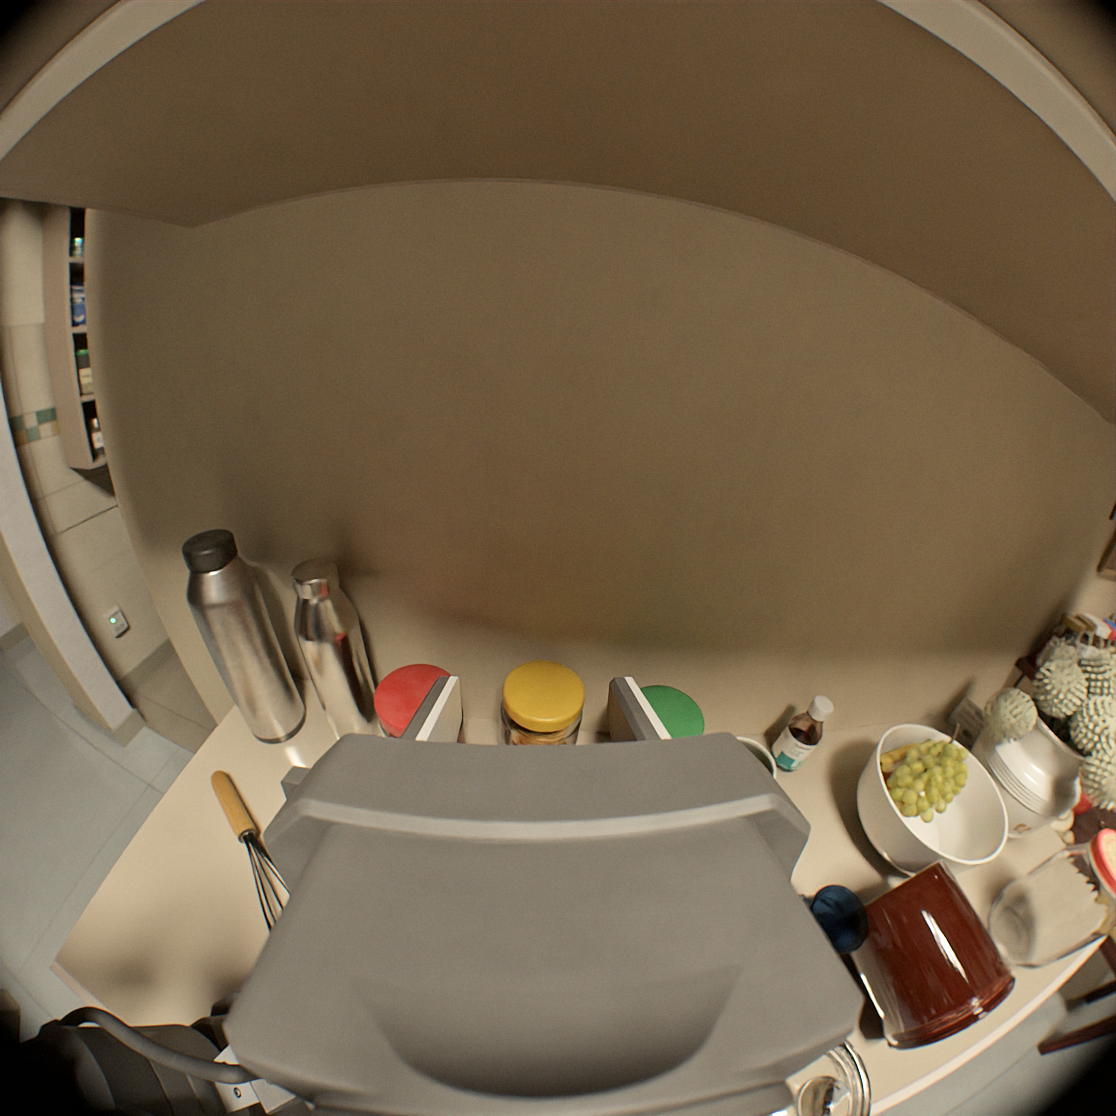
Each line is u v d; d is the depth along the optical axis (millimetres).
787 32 62
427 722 99
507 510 357
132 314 262
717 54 84
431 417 322
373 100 122
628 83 114
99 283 238
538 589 392
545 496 350
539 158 197
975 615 400
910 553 360
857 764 427
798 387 297
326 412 320
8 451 432
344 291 274
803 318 271
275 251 253
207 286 260
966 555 358
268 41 63
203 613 278
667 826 54
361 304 279
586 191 240
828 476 329
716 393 305
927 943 135
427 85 117
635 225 250
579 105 136
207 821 254
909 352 271
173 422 321
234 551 305
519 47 94
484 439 329
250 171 165
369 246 258
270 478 350
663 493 344
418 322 287
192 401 312
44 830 400
